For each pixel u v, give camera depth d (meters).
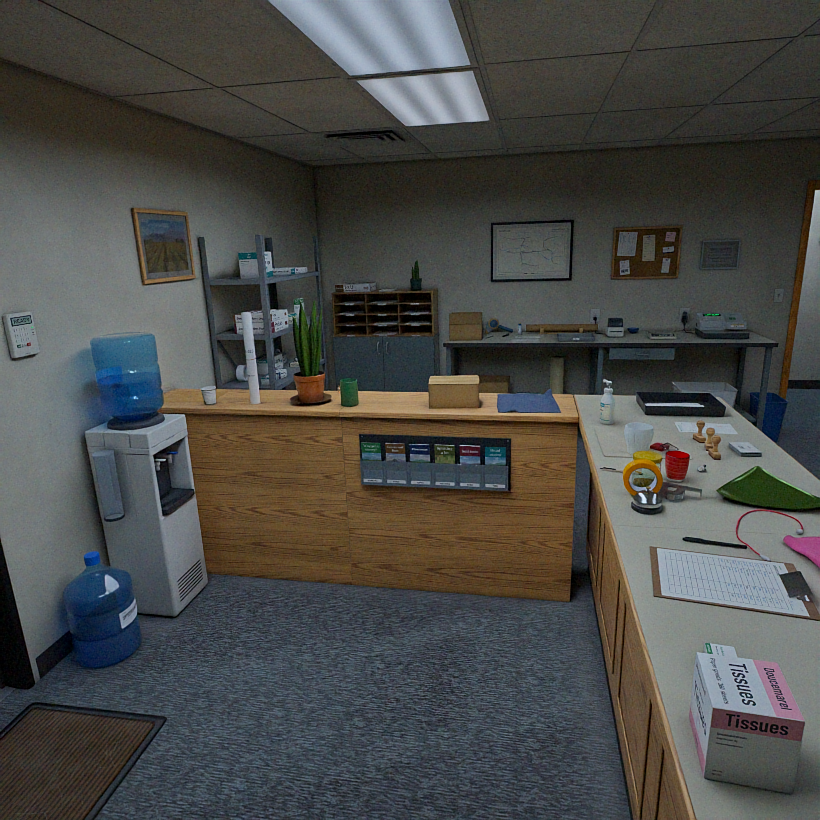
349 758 2.072
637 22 2.083
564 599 2.922
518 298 5.482
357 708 2.294
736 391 4.863
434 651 2.601
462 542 2.941
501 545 2.906
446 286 5.575
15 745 2.161
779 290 5.058
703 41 2.311
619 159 5.020
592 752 2.064
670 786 1.304
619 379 5.510
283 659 2.581
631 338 4.979
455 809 1.873
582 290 5.359
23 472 2.404
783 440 5.092
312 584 3.148
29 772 2.047
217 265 3.862
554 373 5.298
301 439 2.953
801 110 3.690
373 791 1.944
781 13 2.042
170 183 3.341
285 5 1.820
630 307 5.322
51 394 2.537
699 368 5.353
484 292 5.525
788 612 1.226
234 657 2.604
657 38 2.258
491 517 2.876
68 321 2.622
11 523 2.353
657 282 5.225
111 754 2.109
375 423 2.856
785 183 4.843
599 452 2.184
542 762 2.031
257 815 1.874
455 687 2.386
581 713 2.235
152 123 3.172
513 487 2.813
